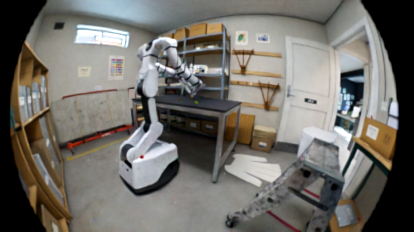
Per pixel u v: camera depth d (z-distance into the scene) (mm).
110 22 1448
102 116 1754
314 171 249
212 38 1932
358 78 1702
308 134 961
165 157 1059
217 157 1070
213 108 978
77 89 1301
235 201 885
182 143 2042
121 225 473
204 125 2218
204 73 2087
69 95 1133
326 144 410
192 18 2062
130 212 628
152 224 582
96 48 1434
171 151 1123
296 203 691
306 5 750
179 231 568
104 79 1837
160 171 992
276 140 1798
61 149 968
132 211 646
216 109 959
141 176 853
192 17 2017
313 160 316
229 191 1020
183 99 1542
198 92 2521
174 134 2406
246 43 1822
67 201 349
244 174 1264
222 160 1232
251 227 584
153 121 1103
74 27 760
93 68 1527
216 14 1857
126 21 1715
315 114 1353
